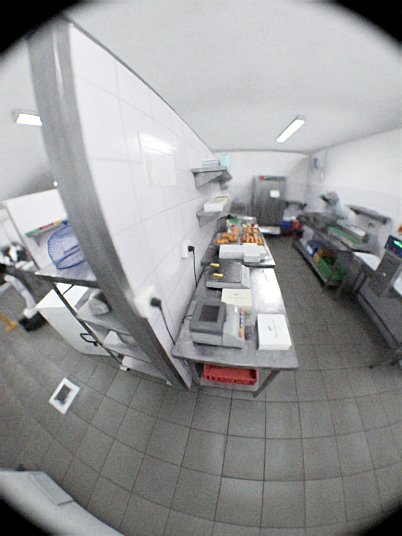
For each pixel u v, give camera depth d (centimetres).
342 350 122.0
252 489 48.0
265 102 100.6
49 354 132.9
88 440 69.4
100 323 71.1
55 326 108.3
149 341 56.6
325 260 231.5
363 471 36.3
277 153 319.2
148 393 110.3
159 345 62.9
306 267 266.2
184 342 67.6
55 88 10.9
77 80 12.8
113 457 63.0
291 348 59.2
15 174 120.6
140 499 42.1
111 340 100.5
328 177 238.8
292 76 57.4
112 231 34.6
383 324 113.4
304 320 164.9
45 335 157.5
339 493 31.6
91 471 50.8
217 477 56.8
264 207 349.9
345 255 212.5
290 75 56.9
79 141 19.4
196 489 50.4
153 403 103.0
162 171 54.4
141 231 47.3
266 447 70.0
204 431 84.5
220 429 85.1
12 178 125.9
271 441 72.9
